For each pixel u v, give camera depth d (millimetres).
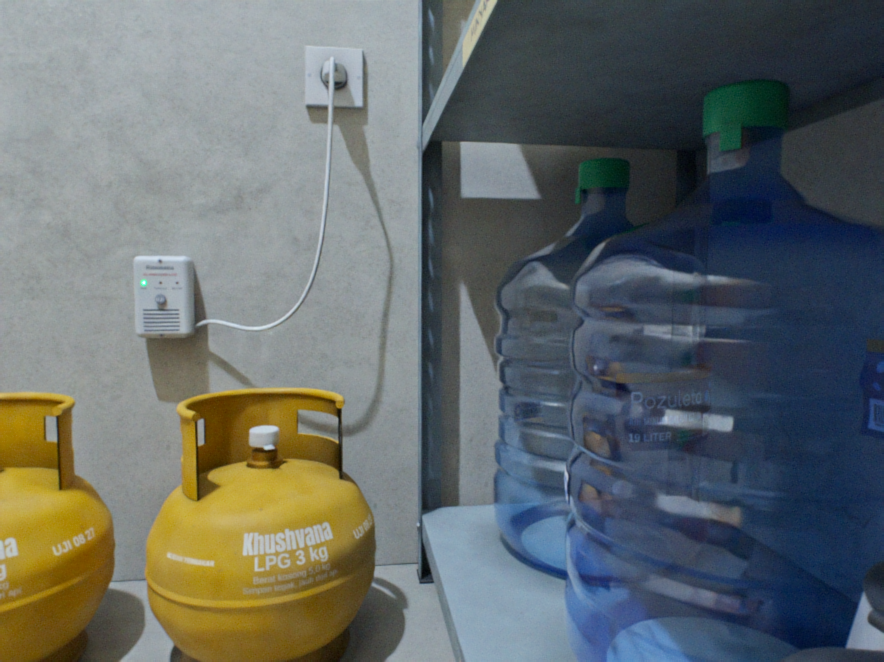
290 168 905
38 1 843
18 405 772
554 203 966
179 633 630
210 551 619
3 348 867
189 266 868
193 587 615
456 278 952
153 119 874
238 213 899
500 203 954
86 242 873
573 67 599
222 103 886
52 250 867
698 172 958
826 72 610
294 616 628
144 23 863
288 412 818
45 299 870
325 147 910
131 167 874
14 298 865
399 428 956
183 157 883
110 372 890
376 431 951
